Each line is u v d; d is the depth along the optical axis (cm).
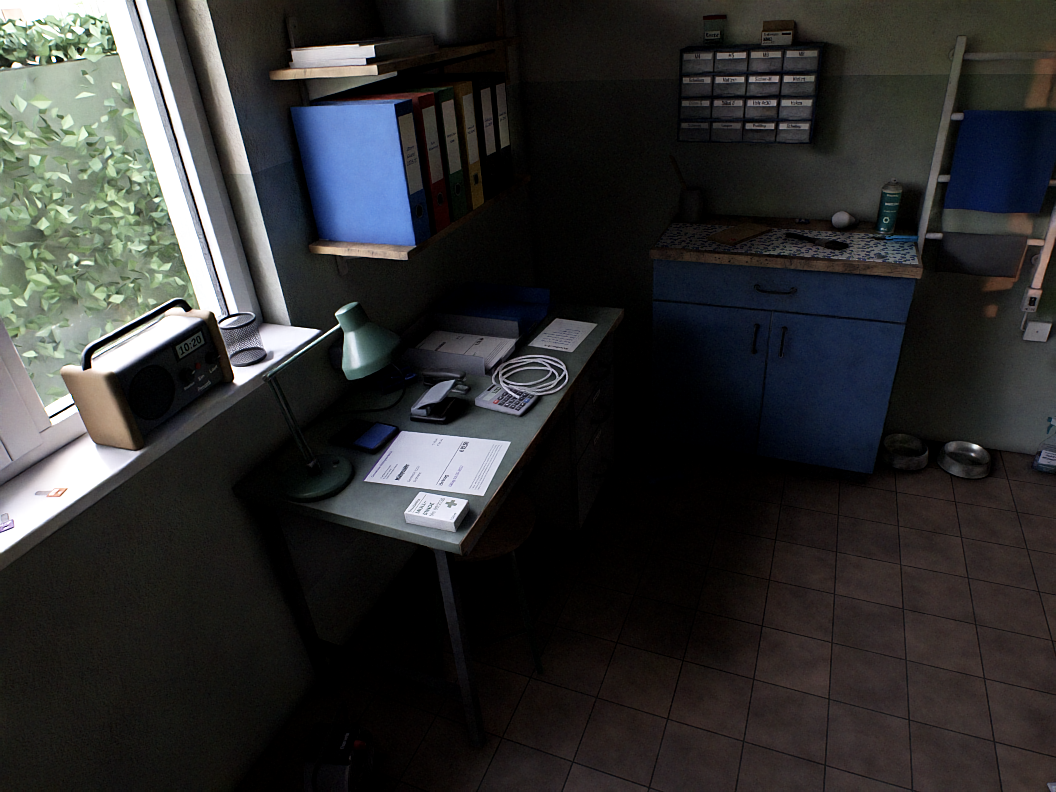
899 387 276.6
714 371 256.7
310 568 182.7
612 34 251.9
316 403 184.0
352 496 153.3
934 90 222.9
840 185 248.3
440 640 194.1
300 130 159.1
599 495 266.8
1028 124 210.6
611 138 271.3
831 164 245.9
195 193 149.9
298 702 194.4
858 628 204.2
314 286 176.7
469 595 226.8
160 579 143.9
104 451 125.7
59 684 125.4
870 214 249.2
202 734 161.2
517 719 186.5
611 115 266.8
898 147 235.1
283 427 173.3
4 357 115.8
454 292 239.0
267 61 151.2
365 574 218.2
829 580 221.3
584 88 265.5
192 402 139.6
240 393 144.7
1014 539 230.5
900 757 169.3
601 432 240.0
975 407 268.8
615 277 300.5
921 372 270.3
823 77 233.3
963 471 258.8
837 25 224.3
